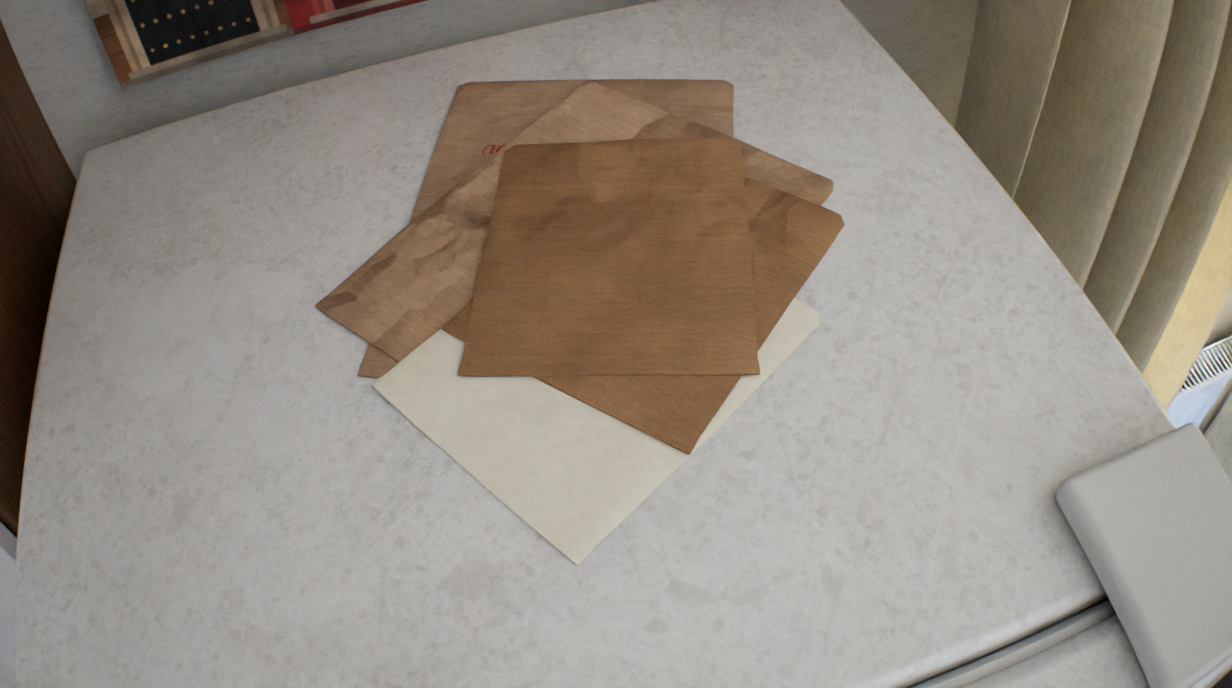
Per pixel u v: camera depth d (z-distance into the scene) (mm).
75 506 396
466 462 396
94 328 473
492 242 478
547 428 403
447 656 340
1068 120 640
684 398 405
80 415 433
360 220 508
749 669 326
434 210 502
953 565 344
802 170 500
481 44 615
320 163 546
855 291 442
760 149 514
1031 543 345
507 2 686
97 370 453
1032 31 562
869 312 432
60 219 638
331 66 685
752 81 560
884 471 376
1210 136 661
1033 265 442
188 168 560
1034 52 563
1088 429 376
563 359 423
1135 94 569
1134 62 554
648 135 529
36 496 401
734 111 542
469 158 532
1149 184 674
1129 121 586
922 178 491
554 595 354
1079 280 709
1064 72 625
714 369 413
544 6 697
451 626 348
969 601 333
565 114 548
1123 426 375
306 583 365
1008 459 372
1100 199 647
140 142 588
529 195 501
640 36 604
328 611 356
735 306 435
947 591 337
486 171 520
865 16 776
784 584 348
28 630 352
